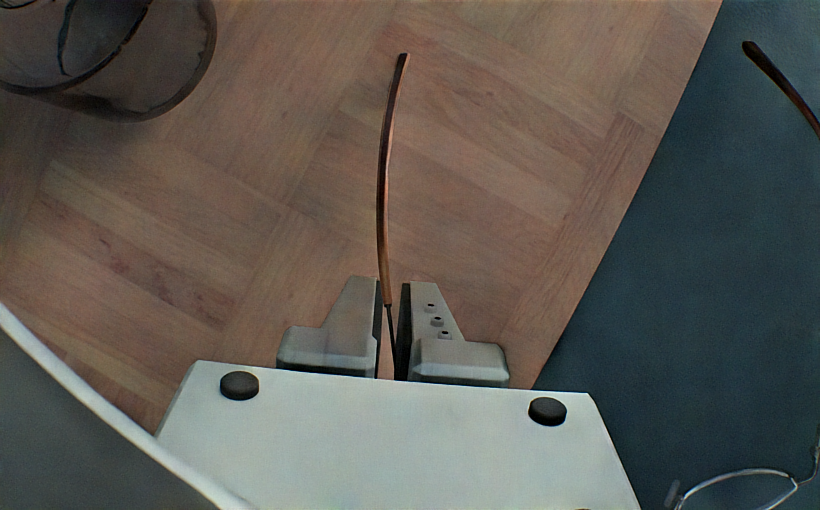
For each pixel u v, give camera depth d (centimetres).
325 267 17.8
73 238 17.2
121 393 17.6
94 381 17.5
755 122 18.6
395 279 17.9
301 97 17.4
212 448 8.2
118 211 17.2
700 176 18.6
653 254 18.6
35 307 17.2
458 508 7.7
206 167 17.4
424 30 17.5
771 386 19.3
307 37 17.3
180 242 17.4
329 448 8.5
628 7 17.9
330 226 17.7
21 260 17.1
